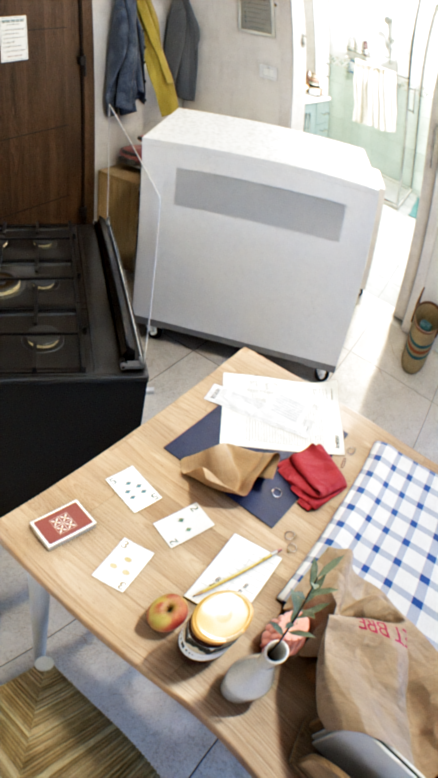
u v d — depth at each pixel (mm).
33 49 2372
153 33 2556
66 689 778
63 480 903
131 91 2587
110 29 2529
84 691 1105
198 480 864
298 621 520
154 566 732
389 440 846
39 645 1086
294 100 2518
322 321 1920
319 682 419
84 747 654
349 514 709
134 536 787
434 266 2012
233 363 1131
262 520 767
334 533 684
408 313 2234
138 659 589
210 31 2759
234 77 2766
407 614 527
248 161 1819
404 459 770
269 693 488
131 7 2426
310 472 815
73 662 1199
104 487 882
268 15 2373
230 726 463
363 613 499
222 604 538
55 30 2397
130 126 2951
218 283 2114
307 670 499
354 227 1682
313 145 1973
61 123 2647
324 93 3839
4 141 2488
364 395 1955
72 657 1215
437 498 672
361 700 388
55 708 738
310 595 401
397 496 708
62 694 768
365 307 2524
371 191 1579
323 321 1917
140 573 724
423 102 3595
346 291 1806
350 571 596
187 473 870
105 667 1170
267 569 675
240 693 460
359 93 3551
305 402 992
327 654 431
